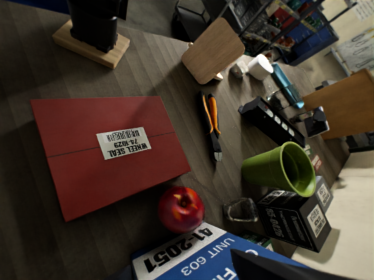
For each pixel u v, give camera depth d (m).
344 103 0.595
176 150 0.226
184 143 0.285
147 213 0.212
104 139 0.180
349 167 0.694
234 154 0.347
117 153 0.182
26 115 0.180
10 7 0.210
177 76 0.336
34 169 0.168
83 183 0.156
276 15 3.465
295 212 0.254
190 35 1.669
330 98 0.622
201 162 0.291
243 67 0.455
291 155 0.312
